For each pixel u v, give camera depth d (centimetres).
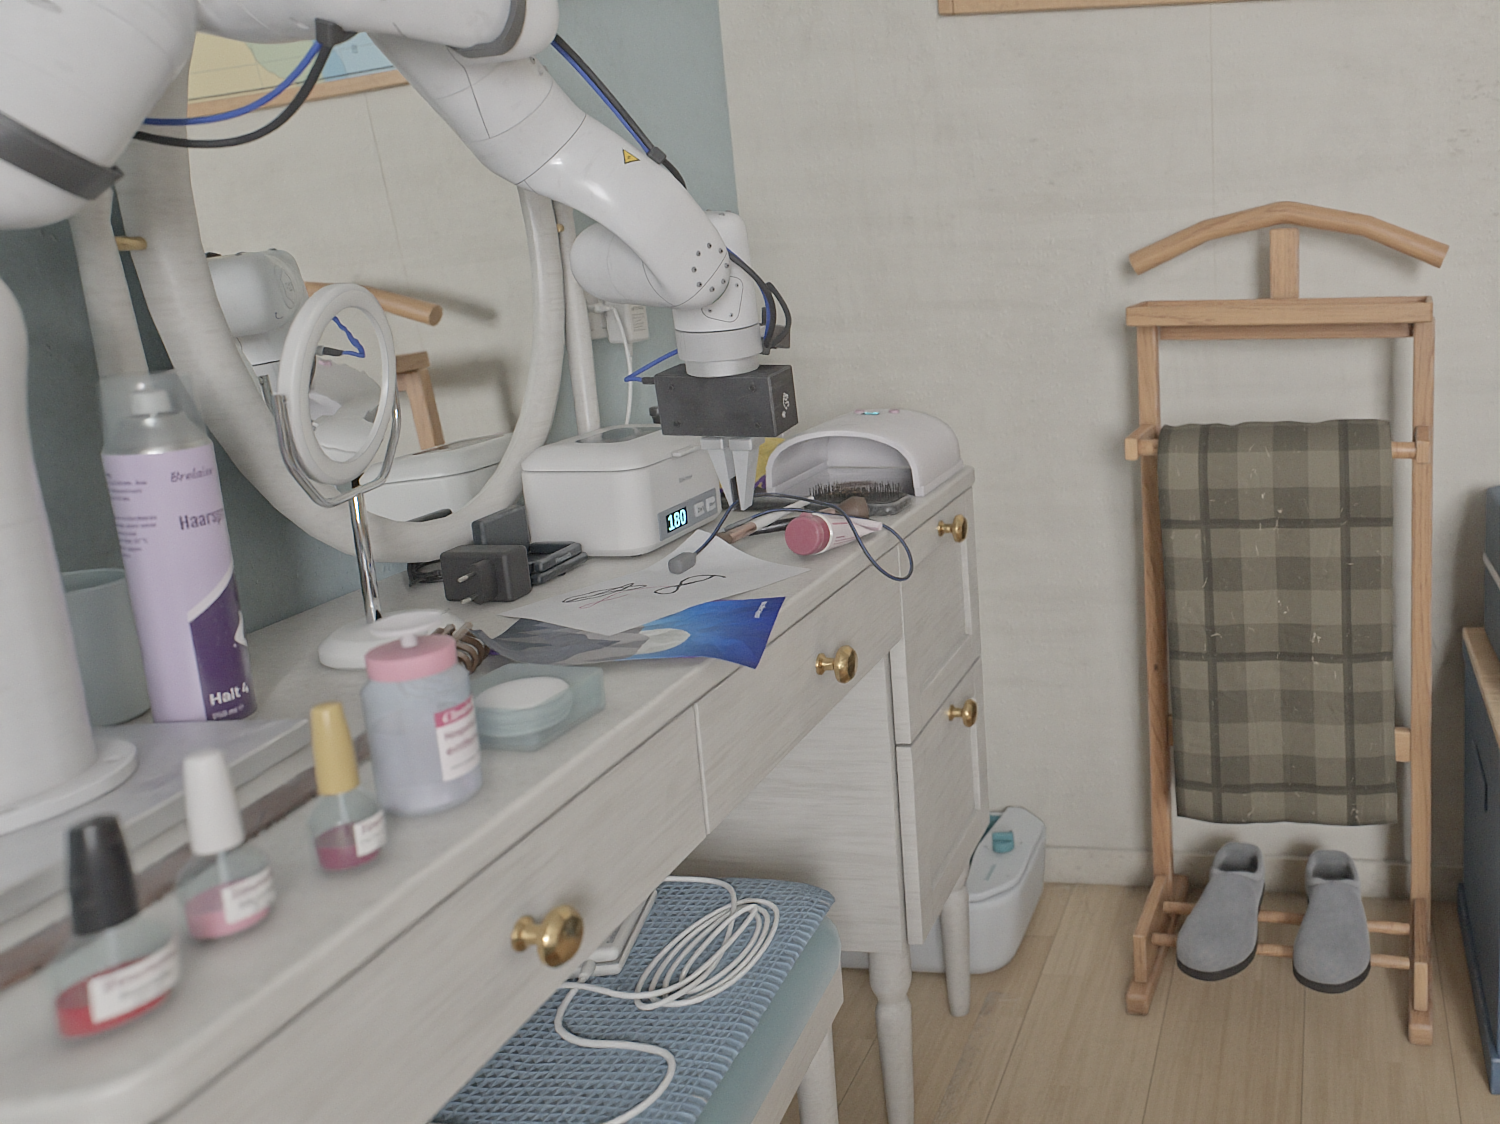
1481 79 174.6
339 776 63.5
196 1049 51.9
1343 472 156.1
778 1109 104.3
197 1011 53.6
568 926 71.8
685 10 177.0
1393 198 179.2
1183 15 178.1
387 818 70.0
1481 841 169.0
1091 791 203.4
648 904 113.4
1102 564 195.7
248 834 68.2
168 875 64.3
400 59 90.6
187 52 75.6
